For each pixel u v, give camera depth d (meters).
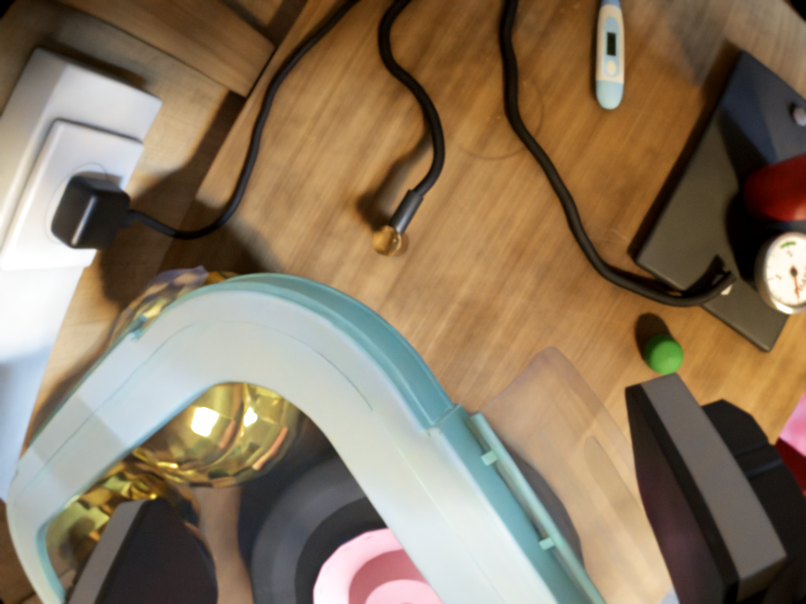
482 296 0.421
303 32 0.428
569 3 0.395
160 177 0.471
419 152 0.421
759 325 0.378
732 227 0.377
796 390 0.387
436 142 0.398
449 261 0.423
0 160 0.268
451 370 0.429
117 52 0.336
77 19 0.282
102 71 0.317
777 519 0.051
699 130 0.387
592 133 0.400
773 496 0.054
